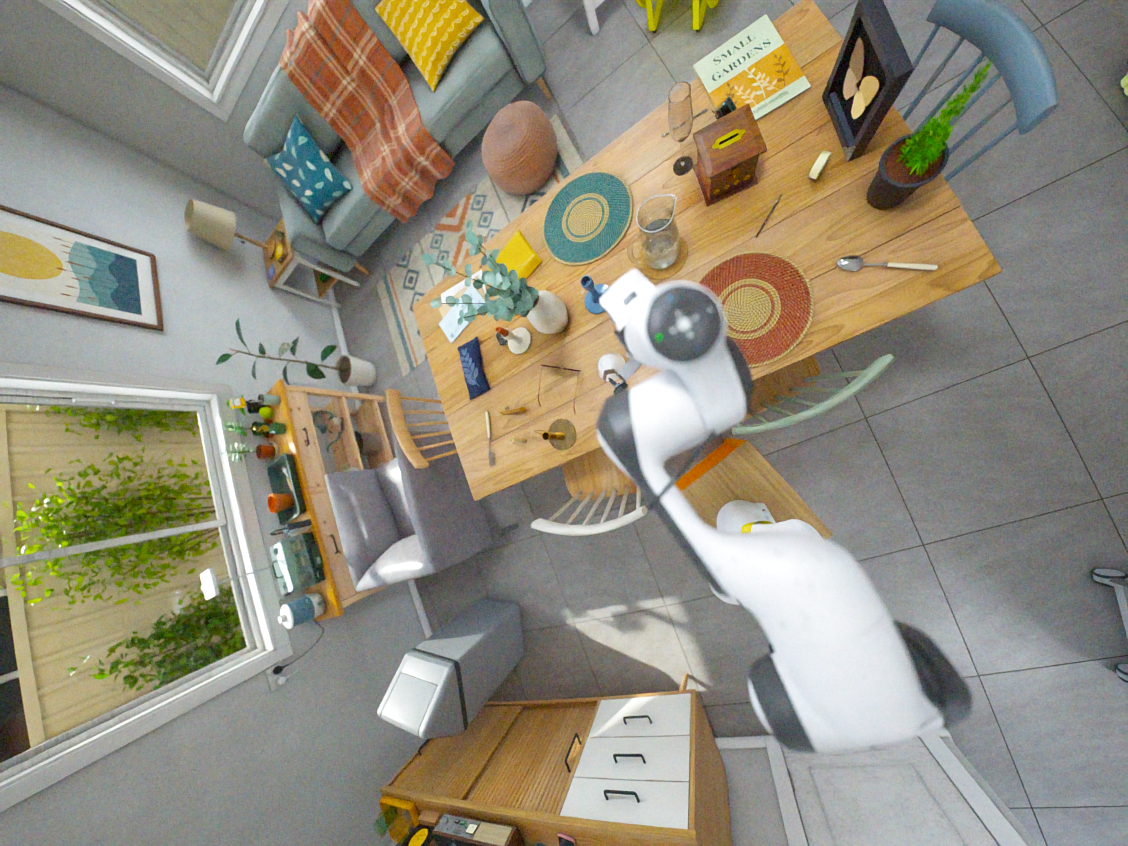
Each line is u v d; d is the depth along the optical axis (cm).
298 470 169.8
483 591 211.1
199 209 172.8
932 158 51.4
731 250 78.9
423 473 143.0
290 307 231.9
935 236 61.7
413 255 228.0
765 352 76.5
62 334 124.7
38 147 134.1
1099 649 95.6
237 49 154.2
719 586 29.4
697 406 30.8
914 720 21.8
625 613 170.8
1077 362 96.6
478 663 156.2
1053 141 95.7
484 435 113.5
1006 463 105.8
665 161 84.5
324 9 138.6
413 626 224.6
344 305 266.3
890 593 122.1
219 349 179.9
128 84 147.6
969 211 106.9
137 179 168.1
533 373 104.4
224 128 181.3
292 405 179.6
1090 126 91.5
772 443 139.5
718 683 151.6
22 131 130.5
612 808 100.5
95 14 126.5
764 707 32.7
